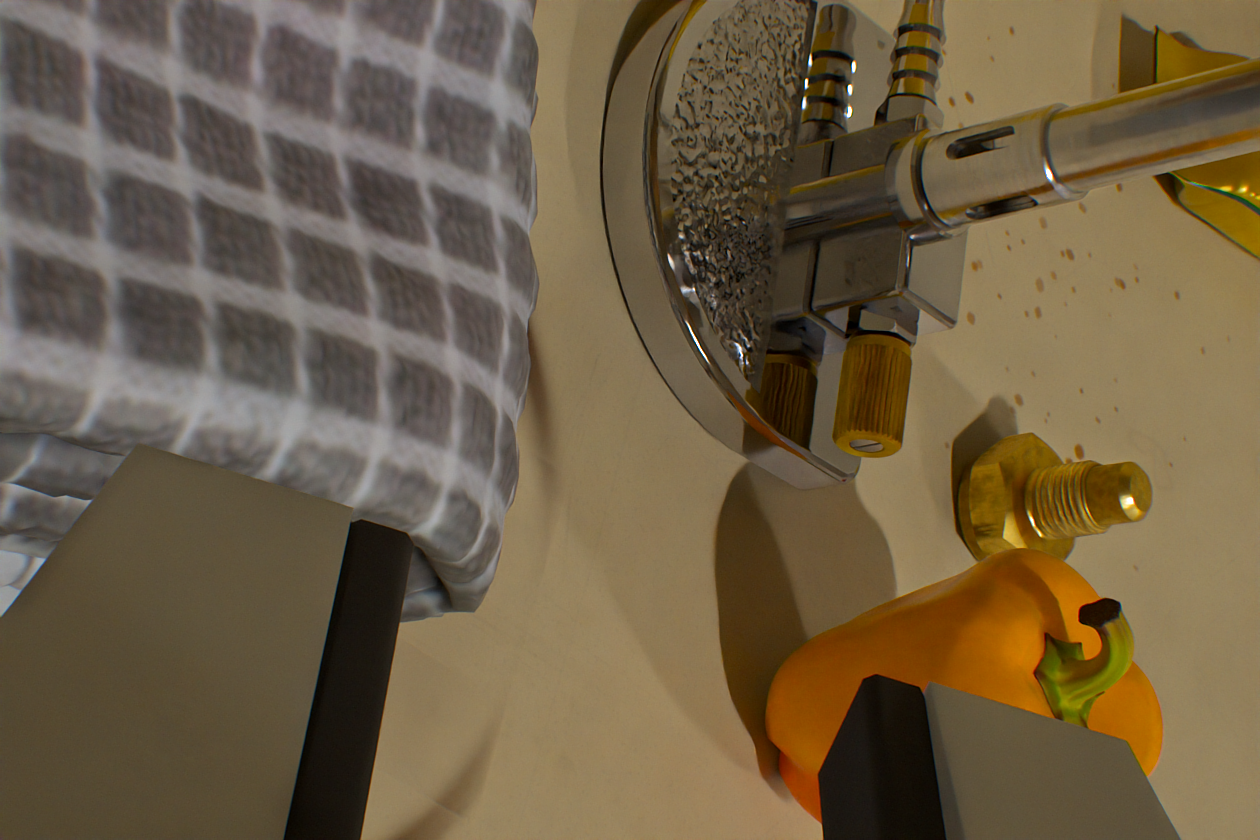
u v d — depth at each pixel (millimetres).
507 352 268
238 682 63
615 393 383
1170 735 490
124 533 68
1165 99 363
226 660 64
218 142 244
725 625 395
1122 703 372
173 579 66
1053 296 481
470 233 267
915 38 419
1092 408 486
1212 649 507
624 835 371
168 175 237
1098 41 508
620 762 372
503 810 353
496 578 359
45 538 245
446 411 253
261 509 72
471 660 353
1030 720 76
